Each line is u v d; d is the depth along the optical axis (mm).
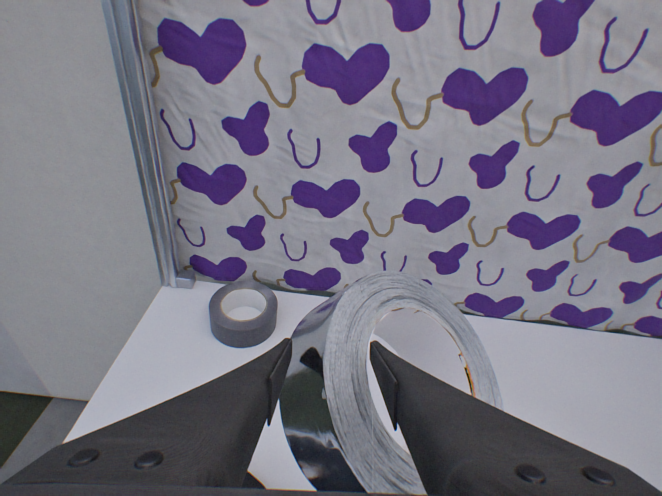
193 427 71
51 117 596
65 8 497
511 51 432
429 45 430
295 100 478
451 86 453
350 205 584
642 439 535
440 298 209
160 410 78
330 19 416
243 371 111
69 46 527
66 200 700
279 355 138
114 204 700
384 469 137
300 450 159
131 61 419
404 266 650
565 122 485
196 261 672
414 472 143
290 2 412
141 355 531
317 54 440
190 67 454
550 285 663
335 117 490
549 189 543
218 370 528
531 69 446
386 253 625
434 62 439
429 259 650
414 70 450
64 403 1199
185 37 433
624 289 659
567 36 424
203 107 484
